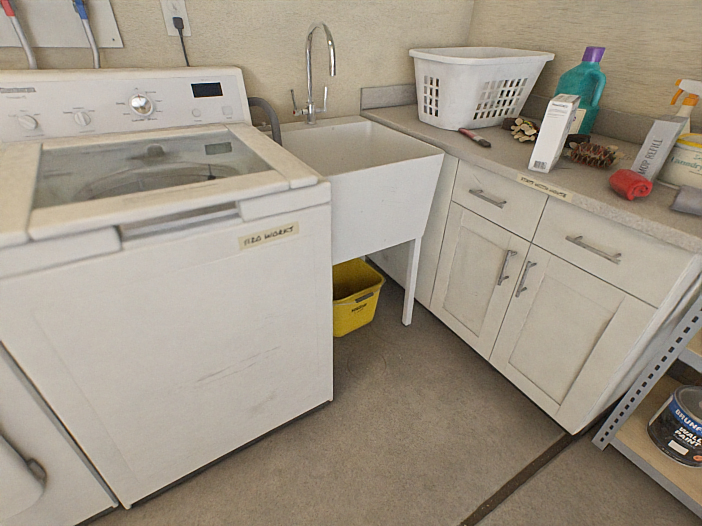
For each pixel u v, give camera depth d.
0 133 0.952
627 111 1.331
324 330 1.141
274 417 1.229
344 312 1.594
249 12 1.266
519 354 1.329
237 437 1.175
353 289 1.880
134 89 1.063
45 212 0.652
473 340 1.508
